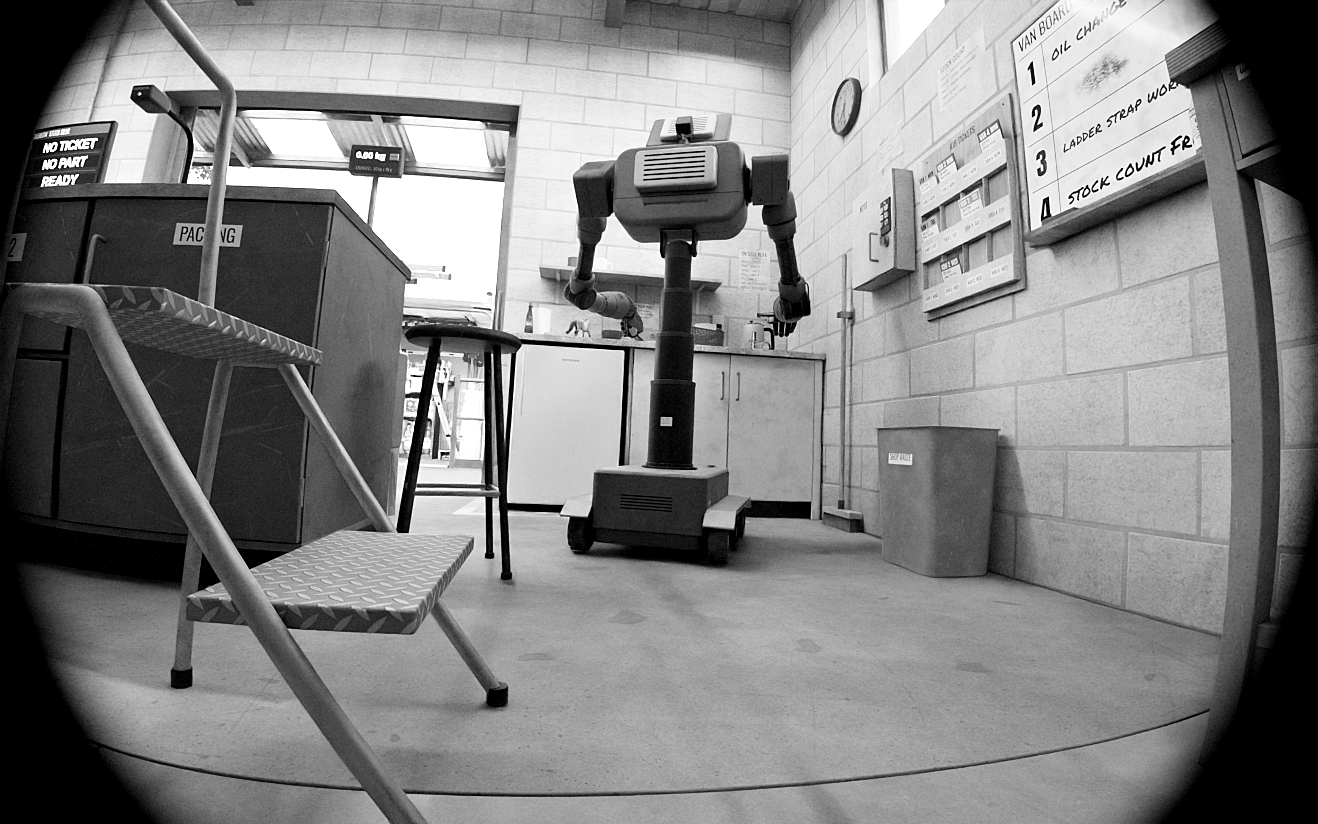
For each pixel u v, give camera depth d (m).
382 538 0.720
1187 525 1.151
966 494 1.732
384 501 1.754
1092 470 1.436
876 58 2.814
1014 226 1.742
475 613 1.188
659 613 1.261
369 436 1.594
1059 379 1.574
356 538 0.706
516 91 3.665
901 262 2.336
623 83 3.773
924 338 2.262
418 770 0.593
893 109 2.557
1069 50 1.507
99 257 1.152
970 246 1.980
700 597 1.410
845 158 3.046
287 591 0.451
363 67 3.538
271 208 1.220
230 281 1.194
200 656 0.813
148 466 1.133
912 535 1.800
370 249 1.508
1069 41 1.504
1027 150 1.697
